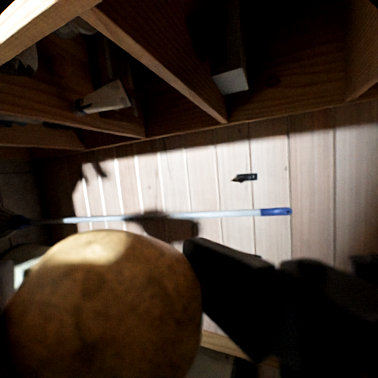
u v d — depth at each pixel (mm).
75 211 1052
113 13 168
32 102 384
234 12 410
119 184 903
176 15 286
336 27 465
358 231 558
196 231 770
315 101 504
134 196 870
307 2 480
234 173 677
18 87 363
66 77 422
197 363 1826
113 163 891
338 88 482
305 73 504
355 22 393
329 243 592
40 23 156
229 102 591
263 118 567
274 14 512
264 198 649
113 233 56
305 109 516
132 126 662
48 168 1092
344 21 452
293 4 492
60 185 1071
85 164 966
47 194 1132
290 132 590
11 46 178
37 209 1112
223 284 52
